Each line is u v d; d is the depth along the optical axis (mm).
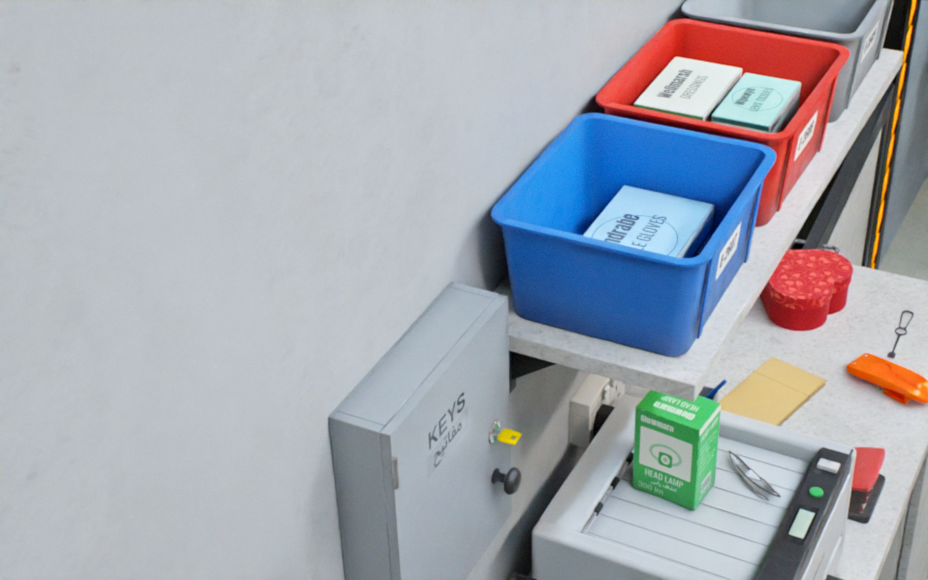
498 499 1865
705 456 2108
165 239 1224
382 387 1594
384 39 1477
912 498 2789
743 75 2089
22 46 1025
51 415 1147
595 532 2102
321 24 1364
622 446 2214
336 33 1391
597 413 2288
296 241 1414
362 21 1429
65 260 1117
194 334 1295
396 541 1613
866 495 2408
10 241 1059
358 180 1496
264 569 1513
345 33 1406
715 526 2110
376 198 1541
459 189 1722
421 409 1583
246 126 1292
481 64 1696
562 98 1947
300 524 1561
